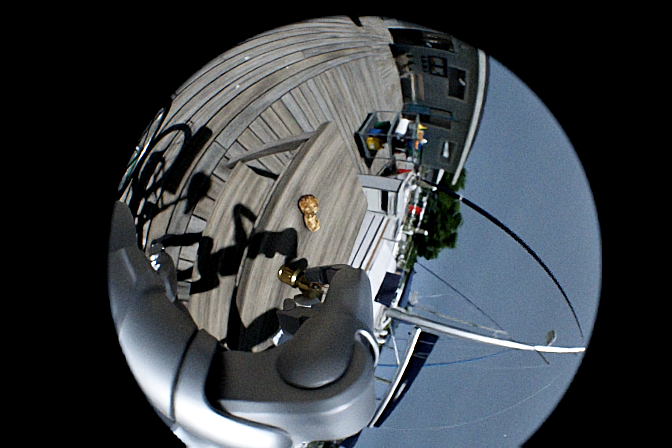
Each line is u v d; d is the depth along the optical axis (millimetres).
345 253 828
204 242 557
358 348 69
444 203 31882
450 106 3010
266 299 381
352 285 127
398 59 1569
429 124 4478
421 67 1711
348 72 993
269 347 424
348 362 57
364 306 115
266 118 706
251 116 587
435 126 4420
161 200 299
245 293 308
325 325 80
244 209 751
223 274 722
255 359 57
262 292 362
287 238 402
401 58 1483
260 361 57
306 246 496
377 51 916
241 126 576
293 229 413
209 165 533
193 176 460
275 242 364
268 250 349
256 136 747
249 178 696
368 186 1997
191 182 465
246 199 738
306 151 347
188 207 512
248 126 626
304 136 415
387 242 3770
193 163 416
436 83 2215
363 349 68
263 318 381
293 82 626
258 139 768
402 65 1819
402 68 1967
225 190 582
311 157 367
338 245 720
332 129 384
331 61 664
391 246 4725
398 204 2066
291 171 342
